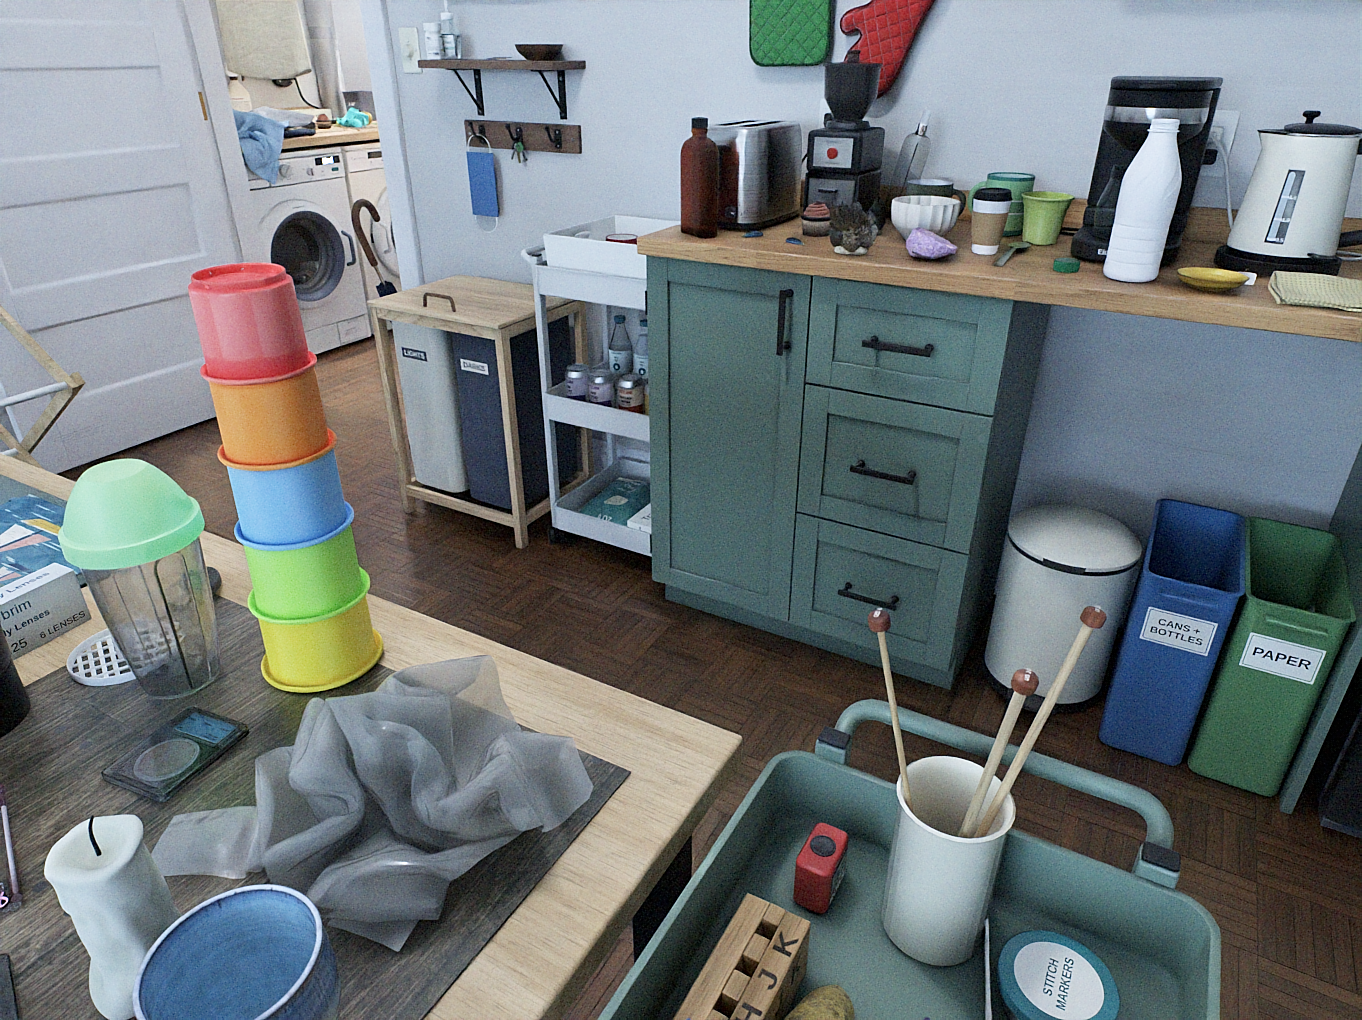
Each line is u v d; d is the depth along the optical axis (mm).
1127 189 1339
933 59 1819
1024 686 431
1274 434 1790
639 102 2180
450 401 2388
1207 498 1902
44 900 565
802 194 2034
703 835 1545
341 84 4471
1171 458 1905
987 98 1799
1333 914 1405
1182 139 1411
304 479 677
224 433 658
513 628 2094
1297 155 1360
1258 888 1448
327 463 693
